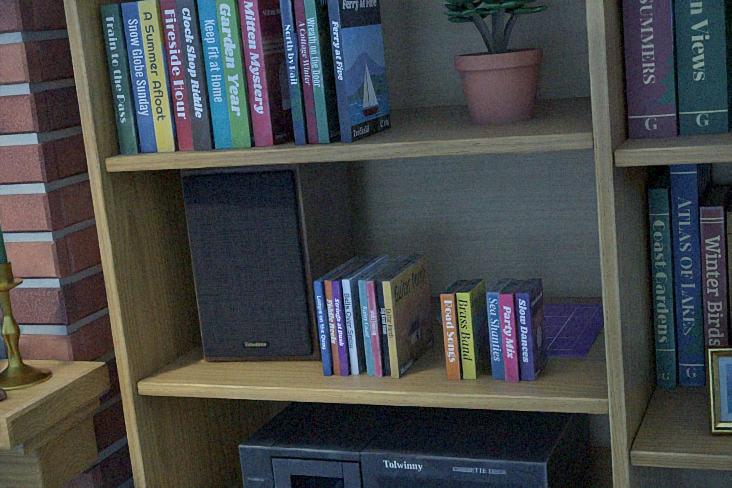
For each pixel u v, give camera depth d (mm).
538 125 1321
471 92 1385
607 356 1238
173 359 1582
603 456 1704
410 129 1417
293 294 1484
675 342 1445
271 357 1525
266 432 1589
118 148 1466
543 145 1223
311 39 1327
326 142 1349
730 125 1276
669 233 1407
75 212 1575
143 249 1516
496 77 1358
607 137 1186
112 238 1450
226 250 1496
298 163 1457
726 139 1195
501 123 1379
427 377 1397
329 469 1502
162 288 1558
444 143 1264
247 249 1487
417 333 1469
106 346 1636
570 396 1281
